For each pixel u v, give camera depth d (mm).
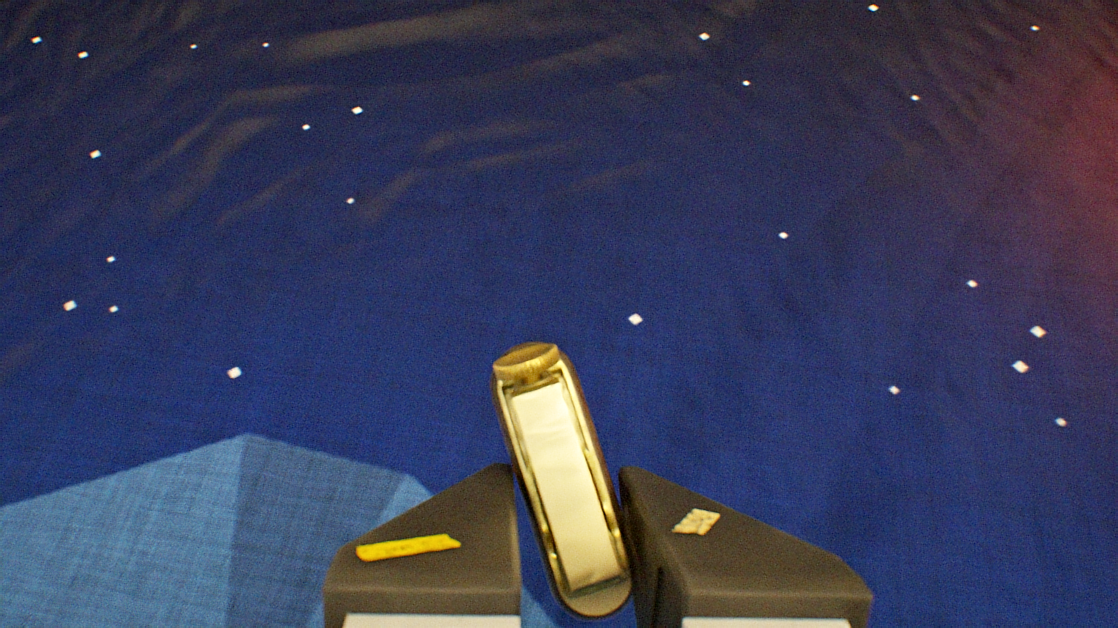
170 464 296
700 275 329
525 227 346
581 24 414
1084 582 260
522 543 274
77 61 417
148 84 405
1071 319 310
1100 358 301
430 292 331
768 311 319
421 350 316
